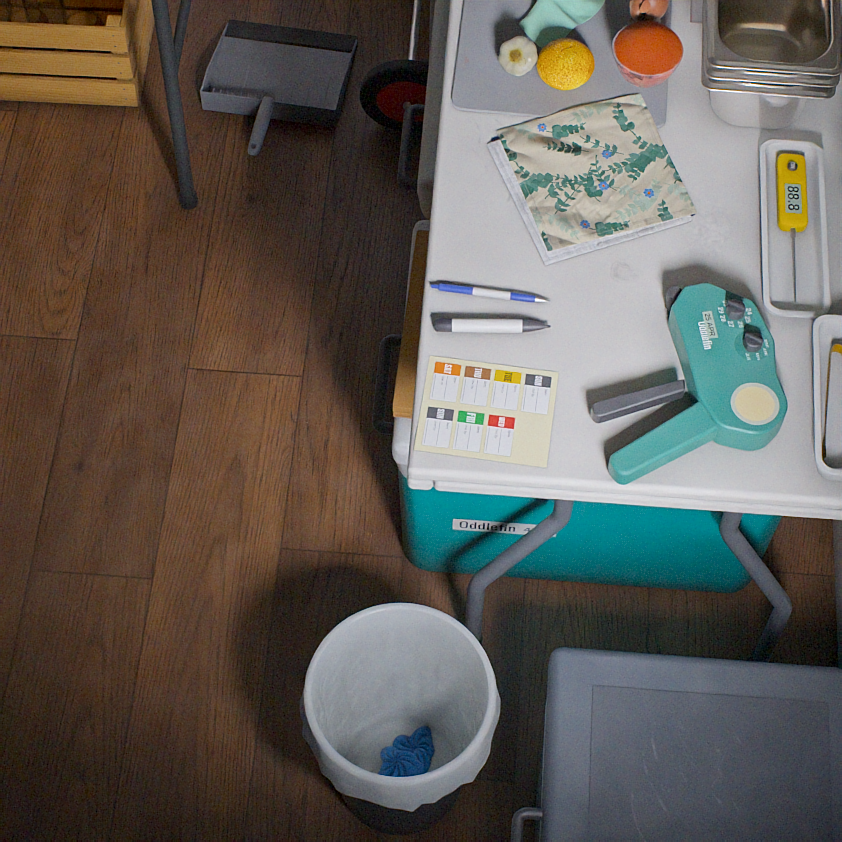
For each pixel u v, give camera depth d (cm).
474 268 212.3
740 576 266.5
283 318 296.7
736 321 203.4
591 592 272.5
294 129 316.5
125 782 257.1
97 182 310.4
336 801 255.9
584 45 225.8
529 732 261.3
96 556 274.8
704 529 253.0
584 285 211.2
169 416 287.2
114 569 273.8
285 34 326.9
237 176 311.2
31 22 326.9
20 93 316.0
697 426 197.5
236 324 296.0
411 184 278.6
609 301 210.1
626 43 221.1
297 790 256.7
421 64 302.5
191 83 321.5
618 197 217.2
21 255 302.6
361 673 246.0
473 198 217.4
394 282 300.4
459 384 204.2
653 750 215.6
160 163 312.5
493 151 220.7
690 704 218.5
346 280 300.5
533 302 209.6
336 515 278.6
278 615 270.2
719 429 197.7
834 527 277.0
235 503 279.5
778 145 219.6
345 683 244.1
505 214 216.2
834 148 221.7
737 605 271.6
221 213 307.2
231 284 300.0
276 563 274.5
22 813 254.7
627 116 222.8
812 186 217.9
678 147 221.5
